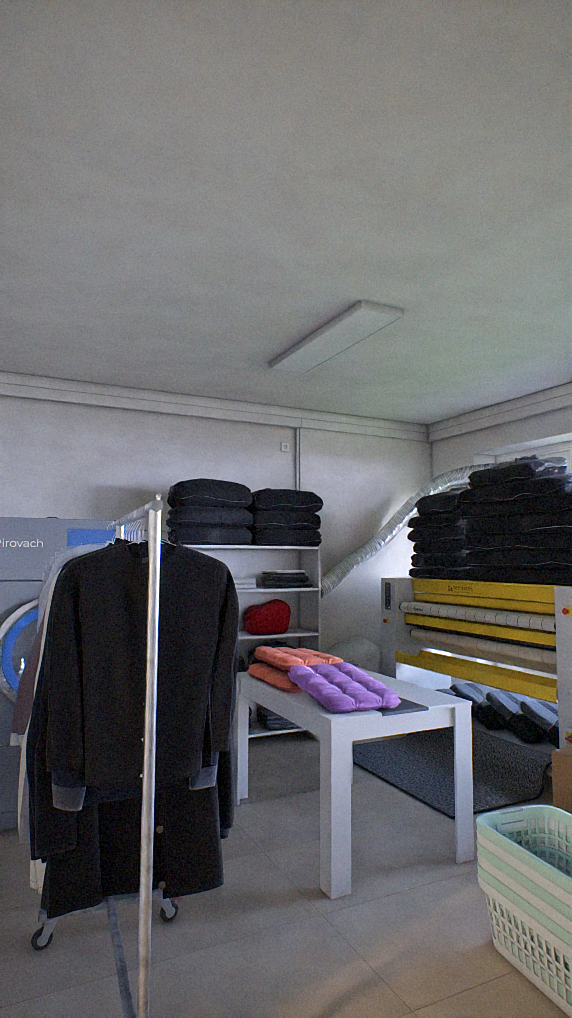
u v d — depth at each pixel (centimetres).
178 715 168.2
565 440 516.8
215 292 319.9
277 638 516.9
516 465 441.7
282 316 351.3
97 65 172.5
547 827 248.7
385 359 426.4
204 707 170.1
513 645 438.4
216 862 182.6
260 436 555.7
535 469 430.7
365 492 596.7
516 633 428.4
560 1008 199.9
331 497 579.3
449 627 490.3
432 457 635.5
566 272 295.7
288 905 258.4
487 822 241.3
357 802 367.6
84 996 204.3
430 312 344.5
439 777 408.6
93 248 274.9
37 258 284.3
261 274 299.3
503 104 186.5
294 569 528.9
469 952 228.1
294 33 161.6
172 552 170.7
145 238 266.0
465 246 271.5
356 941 234.3
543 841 249.4
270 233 261.4
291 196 234.6
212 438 535.1
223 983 210.9
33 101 186.2
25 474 466.0
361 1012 197.7
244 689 364.3
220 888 271.4
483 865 232.0
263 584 515.0
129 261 286.8
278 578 486.6
